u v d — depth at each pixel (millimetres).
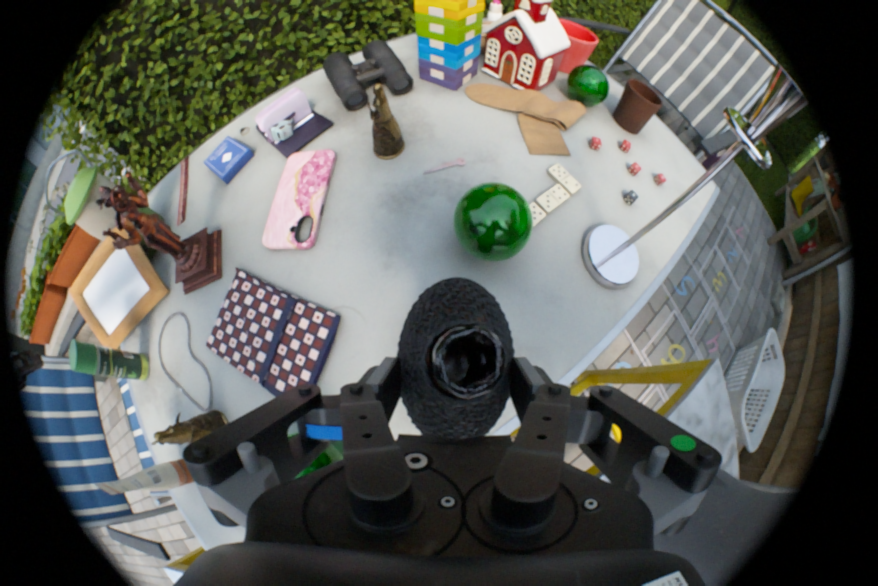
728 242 1072
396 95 407
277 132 361
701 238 1080
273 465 59
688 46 450
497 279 313
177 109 542
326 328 293
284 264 325
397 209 341
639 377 510
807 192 678
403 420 272
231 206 356
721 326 937
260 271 323
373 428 64
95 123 290
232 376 285
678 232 327
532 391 100
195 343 297
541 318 299
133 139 457
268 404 79
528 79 408
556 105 387
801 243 812
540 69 347
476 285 156
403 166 360
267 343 286
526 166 357
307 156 360
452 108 393
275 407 78
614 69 1525
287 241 321
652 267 312
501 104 392
